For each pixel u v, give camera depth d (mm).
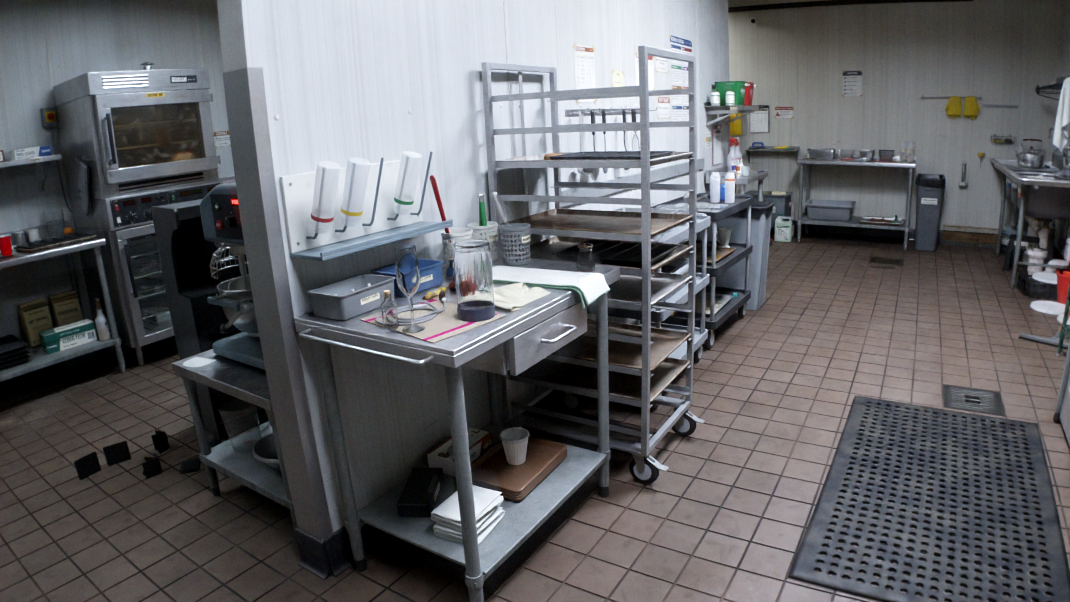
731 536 2098
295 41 1702
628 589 1886
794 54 6775
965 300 4416
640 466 2435
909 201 5987
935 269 5343
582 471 2216
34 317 3675
